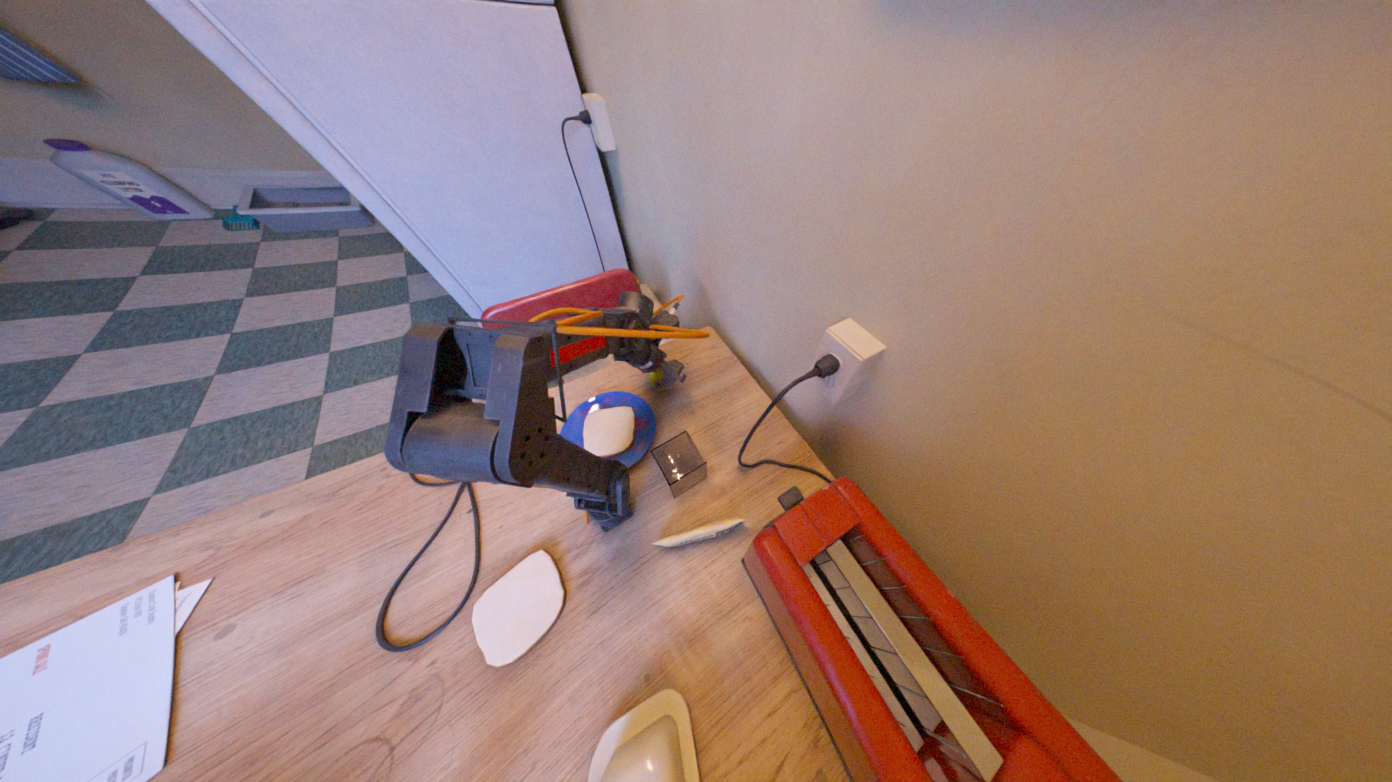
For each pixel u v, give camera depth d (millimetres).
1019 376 314
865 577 350
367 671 463
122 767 444
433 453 227
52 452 1471
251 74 824
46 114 2182
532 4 906
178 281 2037
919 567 357
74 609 529
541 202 1163
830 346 450
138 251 2164
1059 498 335
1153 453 274
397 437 231
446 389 258
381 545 544
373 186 983
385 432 1491
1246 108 204
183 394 1613
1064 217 255
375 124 911
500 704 436
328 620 496
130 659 491
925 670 312
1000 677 314
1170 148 220
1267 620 281
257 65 827
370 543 547
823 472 612
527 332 271
